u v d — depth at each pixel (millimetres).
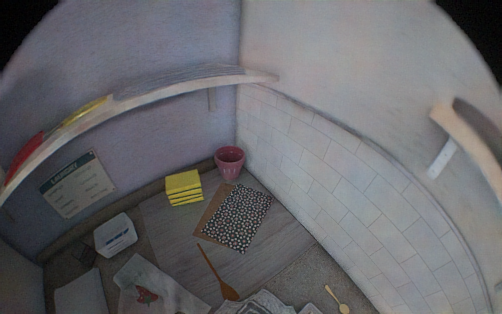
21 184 214
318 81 319
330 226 530
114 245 499
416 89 145
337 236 519
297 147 497
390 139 253
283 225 658
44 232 384
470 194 120
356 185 380
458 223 160
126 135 461
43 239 390
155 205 681
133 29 206
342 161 385
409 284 309
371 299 464
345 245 501
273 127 539
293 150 518
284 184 646
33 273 323
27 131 157
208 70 295
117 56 247
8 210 179
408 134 211
